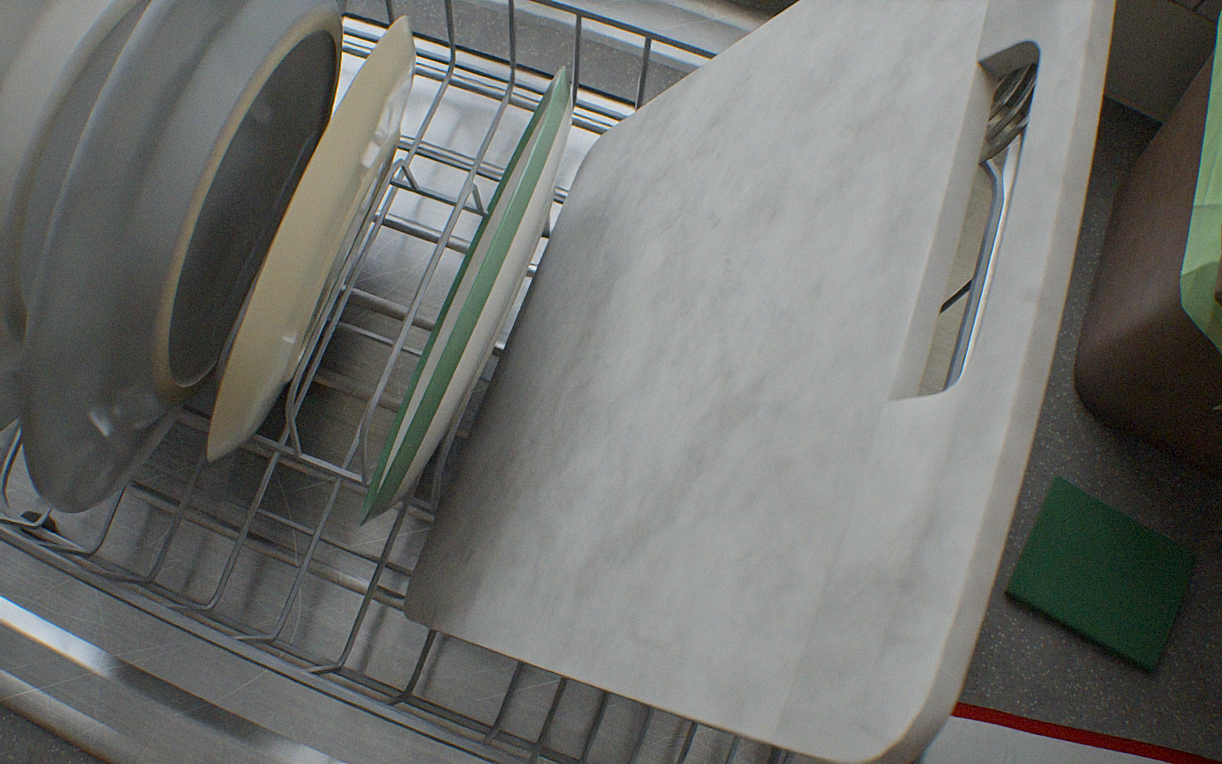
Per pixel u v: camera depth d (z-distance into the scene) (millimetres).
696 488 295
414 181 529
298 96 420
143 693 526
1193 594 546
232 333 461
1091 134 215
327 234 393
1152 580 540
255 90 356
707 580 270
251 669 536
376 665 538
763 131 358
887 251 260
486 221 541
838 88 321
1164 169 503
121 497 531
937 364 573
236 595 545
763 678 231
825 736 204
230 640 431
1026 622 543
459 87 615
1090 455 564
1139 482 561
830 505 237
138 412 400
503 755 422
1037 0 241
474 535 441
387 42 402
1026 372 200
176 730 522
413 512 555
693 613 268
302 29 378
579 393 405
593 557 334
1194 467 557
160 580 546
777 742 217
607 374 389
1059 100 220
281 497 558
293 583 547
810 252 295
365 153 399
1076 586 539
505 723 533
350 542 553
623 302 406
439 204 597
